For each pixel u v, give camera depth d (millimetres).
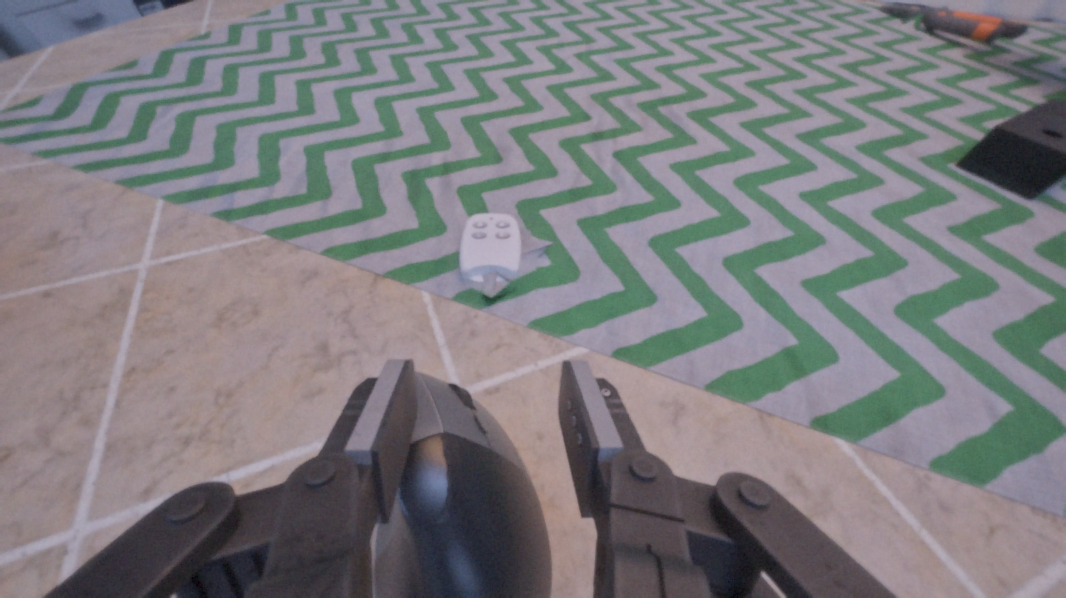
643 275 263
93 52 483
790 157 356
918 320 242
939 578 161
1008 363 224
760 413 204
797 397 209
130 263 264
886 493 181
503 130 378
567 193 318
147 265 263
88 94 412
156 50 490
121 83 429
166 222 290
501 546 121
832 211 308
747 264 270
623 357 223
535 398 208
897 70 481
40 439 191
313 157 345
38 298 245
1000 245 286
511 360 222
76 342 225
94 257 267
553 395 209
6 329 230
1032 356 227
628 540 60
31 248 272
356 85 435
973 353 228
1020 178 319
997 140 322
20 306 240
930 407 207
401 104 408
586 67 474
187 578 56
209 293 249
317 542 57
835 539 169
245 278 257
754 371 219
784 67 482
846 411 205
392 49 500
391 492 87
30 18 1604
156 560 54
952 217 305
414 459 120
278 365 218
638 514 64
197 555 57
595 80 451
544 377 215
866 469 187
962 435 198
